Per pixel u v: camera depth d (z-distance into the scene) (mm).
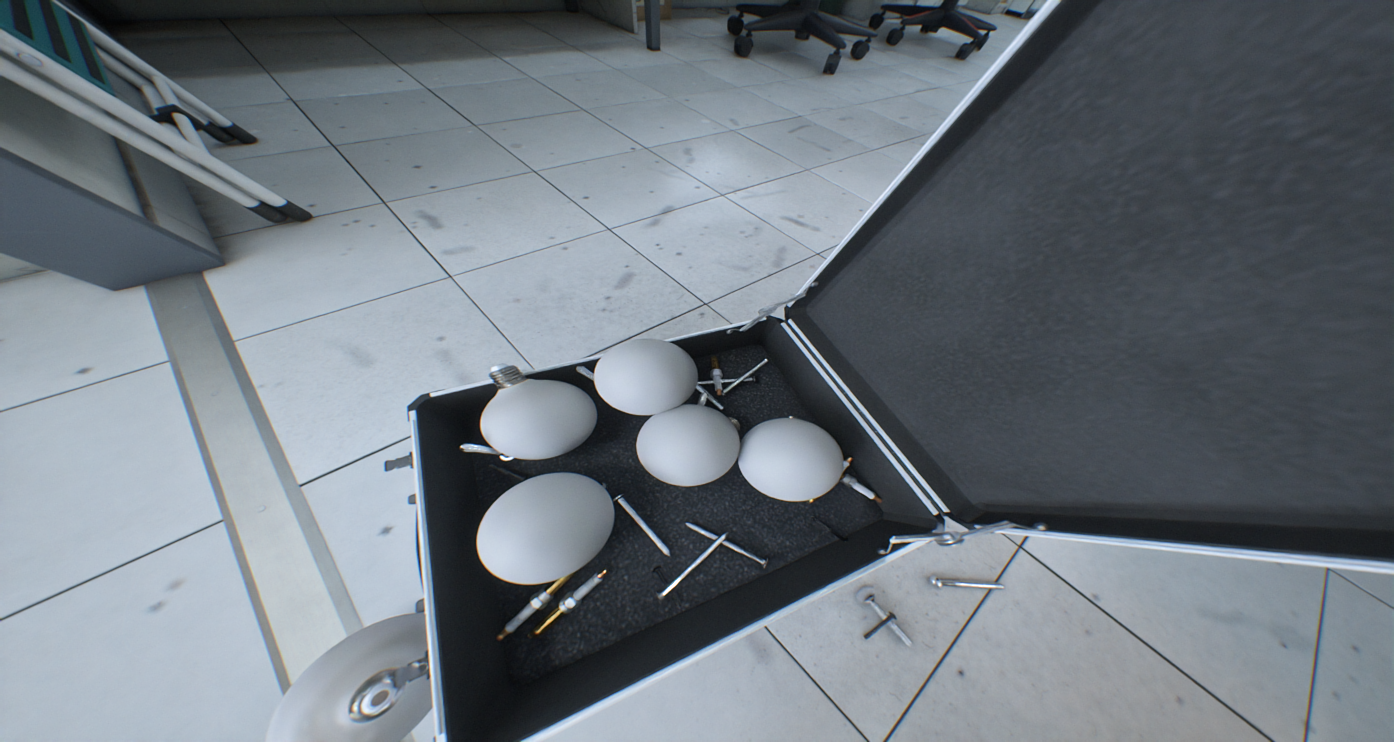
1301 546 138
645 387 271
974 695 312
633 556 301
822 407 376
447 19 1187
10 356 392
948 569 369
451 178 671
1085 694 321
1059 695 318
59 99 358
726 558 307
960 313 247
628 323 513
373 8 1125
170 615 286
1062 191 181
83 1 866
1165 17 138
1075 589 372
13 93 425
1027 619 350
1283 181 128
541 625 260
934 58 1582
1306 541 139
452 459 304
